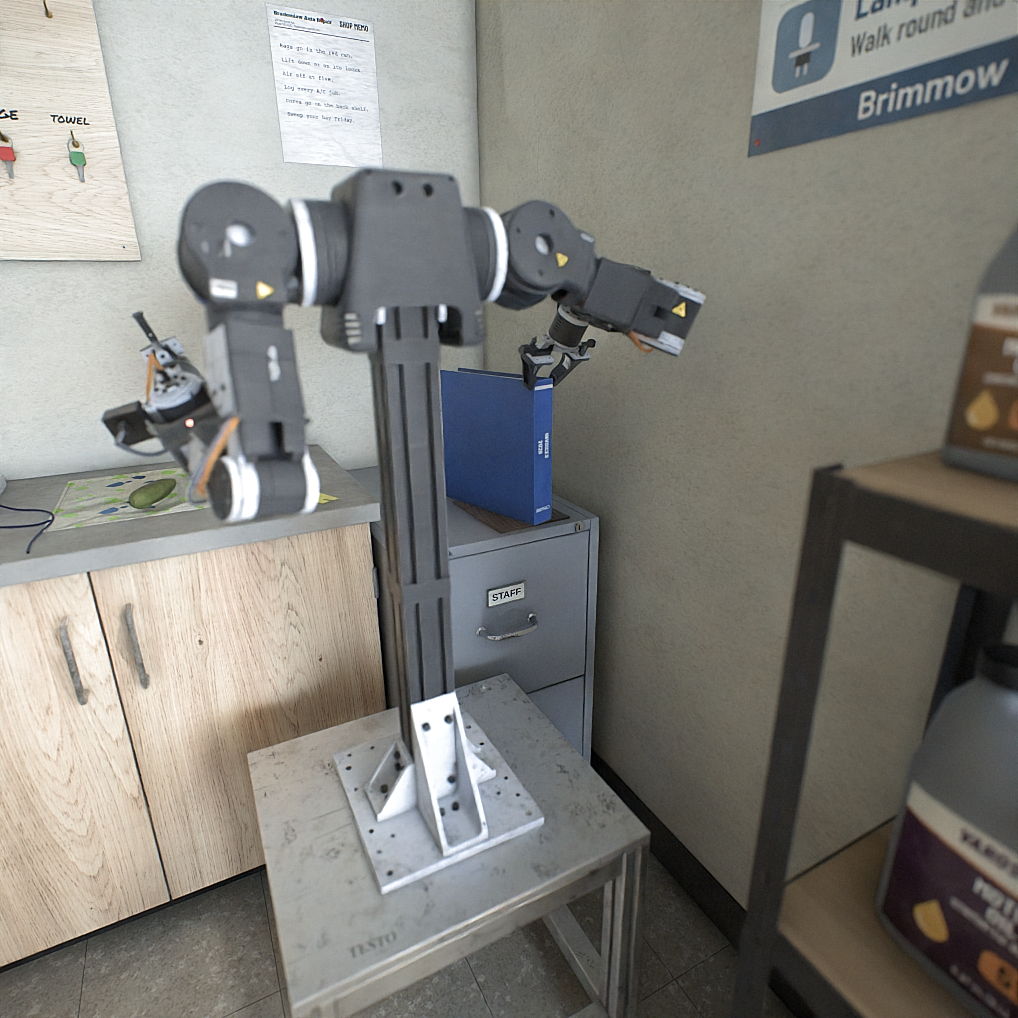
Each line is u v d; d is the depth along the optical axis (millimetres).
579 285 697
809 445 833
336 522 1071
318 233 569
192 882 1154
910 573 740
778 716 558
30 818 991
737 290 897
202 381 711
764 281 854
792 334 829
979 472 476
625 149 1055
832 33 718
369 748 943
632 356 1125
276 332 570
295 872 755
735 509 967
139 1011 1046
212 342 566
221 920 1196
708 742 1111
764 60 799
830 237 761
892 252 700
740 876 1094
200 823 1128
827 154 748
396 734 973
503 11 1315
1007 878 489
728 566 999
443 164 1482
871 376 744
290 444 571
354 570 1128
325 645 1144
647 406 1111
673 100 945
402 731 850
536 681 1275
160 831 1098
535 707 1047
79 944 1156
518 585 1181
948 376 669
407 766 810
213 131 1258
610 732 1402
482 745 946
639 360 1110
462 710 1042
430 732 801
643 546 1186
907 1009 538
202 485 574
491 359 1628
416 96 1413
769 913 608
